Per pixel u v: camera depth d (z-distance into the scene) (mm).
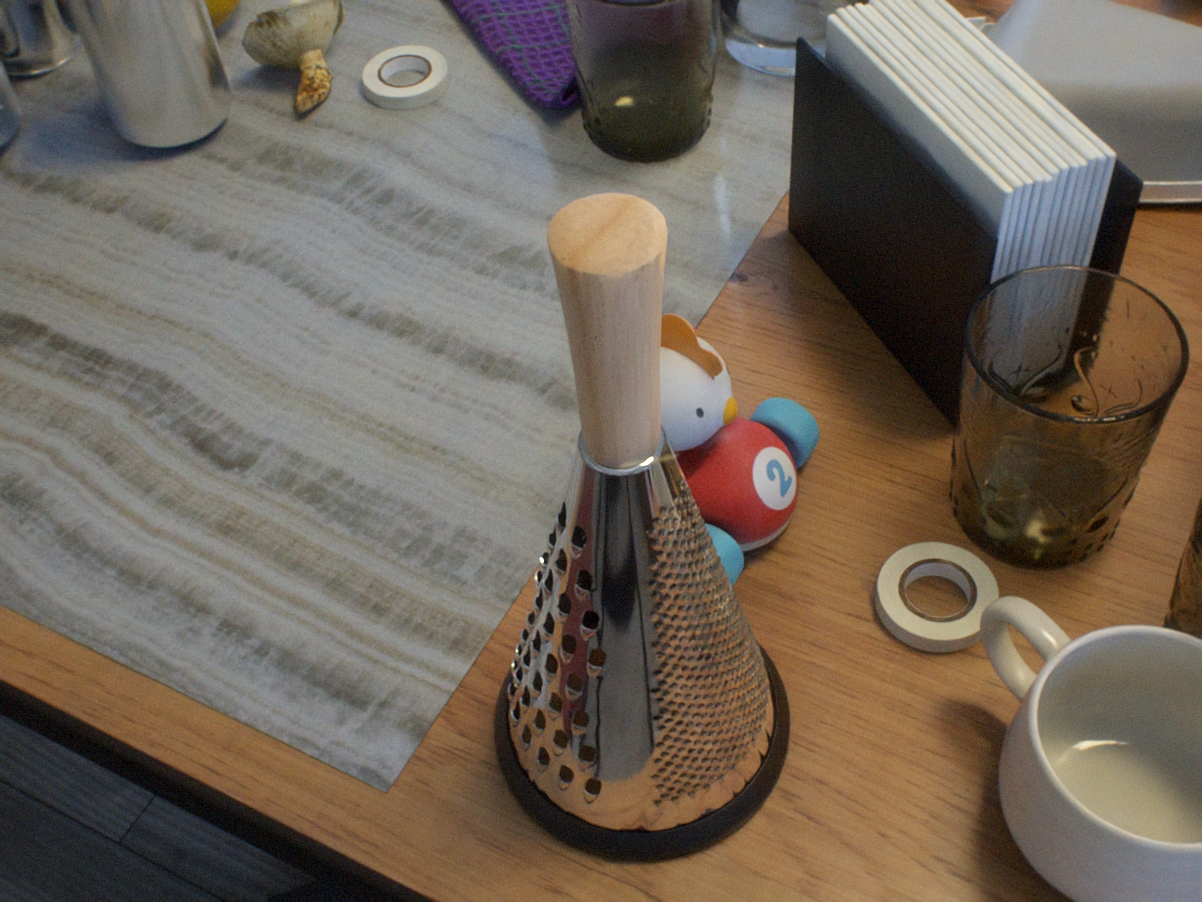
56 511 657
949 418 657
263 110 832
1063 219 596
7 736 1463
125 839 1385
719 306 714
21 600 627
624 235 384
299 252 756
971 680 577
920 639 582
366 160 799
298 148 809
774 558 619
